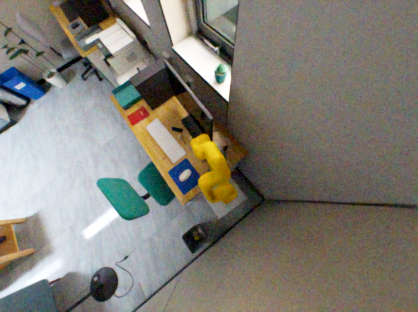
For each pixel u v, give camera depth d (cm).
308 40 34.8
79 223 181.7
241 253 88.6
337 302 32.8
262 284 54.0
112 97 139.2
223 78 86.6
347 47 30.0
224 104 94.3
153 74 102.7
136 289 155.2
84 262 168.2
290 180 86.4
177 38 102.2
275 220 95.0
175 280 139.1
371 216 45.9
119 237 172.1
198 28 100.7
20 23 167.6
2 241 169.1
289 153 70.1
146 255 163.6
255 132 84.2
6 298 123.1
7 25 195.5
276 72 47.5
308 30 33.6
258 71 53.5
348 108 37.0
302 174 72.3
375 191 45.6
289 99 50.1
